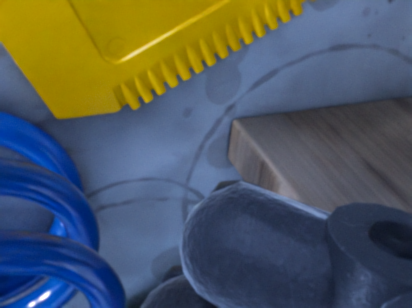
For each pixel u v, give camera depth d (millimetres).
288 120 235
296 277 67
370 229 69
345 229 69
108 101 204
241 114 234
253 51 221
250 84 228
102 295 167
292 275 67
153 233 251
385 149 225
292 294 67
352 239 67
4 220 220
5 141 193
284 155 215
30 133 196
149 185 237
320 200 196
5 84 193
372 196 200
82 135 213
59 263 152
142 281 264
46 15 181
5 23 177
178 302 83
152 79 206
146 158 229
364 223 71
